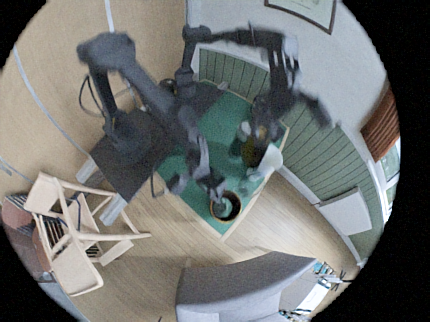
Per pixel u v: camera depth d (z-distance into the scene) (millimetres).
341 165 473
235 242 826
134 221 922
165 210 1001
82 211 457
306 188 925
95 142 811
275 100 166
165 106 226
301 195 995
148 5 377
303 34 279
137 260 705
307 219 820
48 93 291
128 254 727
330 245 472
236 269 421
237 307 138
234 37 156
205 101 648
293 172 1007
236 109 685
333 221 567
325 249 479
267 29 91
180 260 744
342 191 492
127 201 364
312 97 114
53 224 365
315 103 107
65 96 415
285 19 286
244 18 467
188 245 828
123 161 439
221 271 431
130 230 869
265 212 956
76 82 433
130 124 443
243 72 828
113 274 550
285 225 846
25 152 230
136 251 758
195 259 752
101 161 446
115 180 403
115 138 392
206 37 231
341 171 483
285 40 81
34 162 325
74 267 132
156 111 224
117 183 397
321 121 108
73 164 697
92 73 178
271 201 1010
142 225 909
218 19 587
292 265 246
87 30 260
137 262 692
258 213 958
